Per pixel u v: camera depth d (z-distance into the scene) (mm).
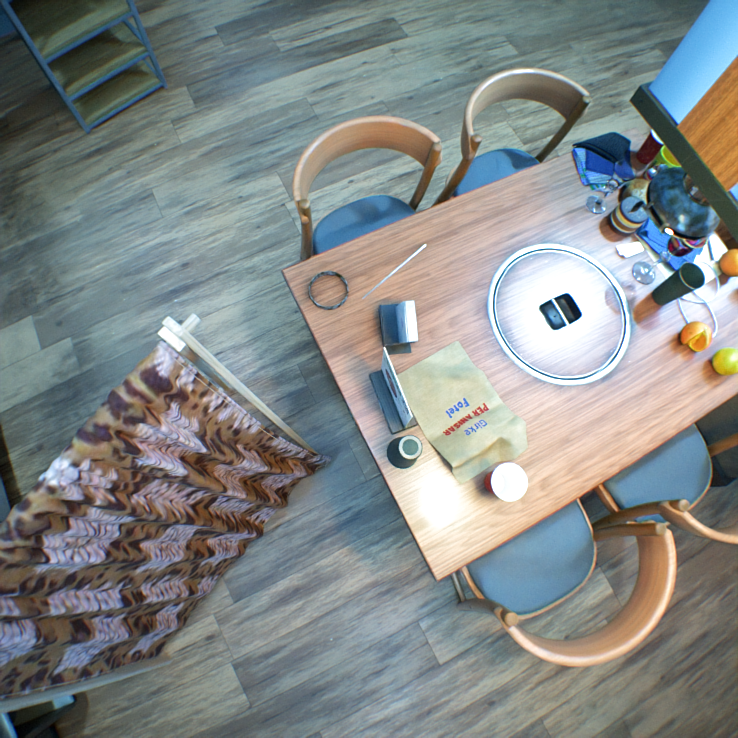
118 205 2043
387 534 1724
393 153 2192
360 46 2380
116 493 859
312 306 1166
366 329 1157
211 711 1520
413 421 1076
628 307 1213
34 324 1869
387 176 2153
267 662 1579
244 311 1934
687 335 1148
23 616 781
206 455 1007
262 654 1585
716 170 527
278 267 1997
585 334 1186
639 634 951
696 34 474
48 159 2097
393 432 1067
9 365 1815
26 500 700
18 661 855
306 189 1302
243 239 2025
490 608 1075
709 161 530
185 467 939
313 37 2383
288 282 1180
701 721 1574
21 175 2066
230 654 1578
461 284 1204
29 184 2054
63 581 856
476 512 1051
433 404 1112
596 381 1152
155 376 775
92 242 1986
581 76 2414
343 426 1826
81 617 984
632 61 2481
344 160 2166
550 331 1183
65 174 2077
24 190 2044
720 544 1769
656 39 2556
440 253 1226
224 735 1499
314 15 2432
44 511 716
